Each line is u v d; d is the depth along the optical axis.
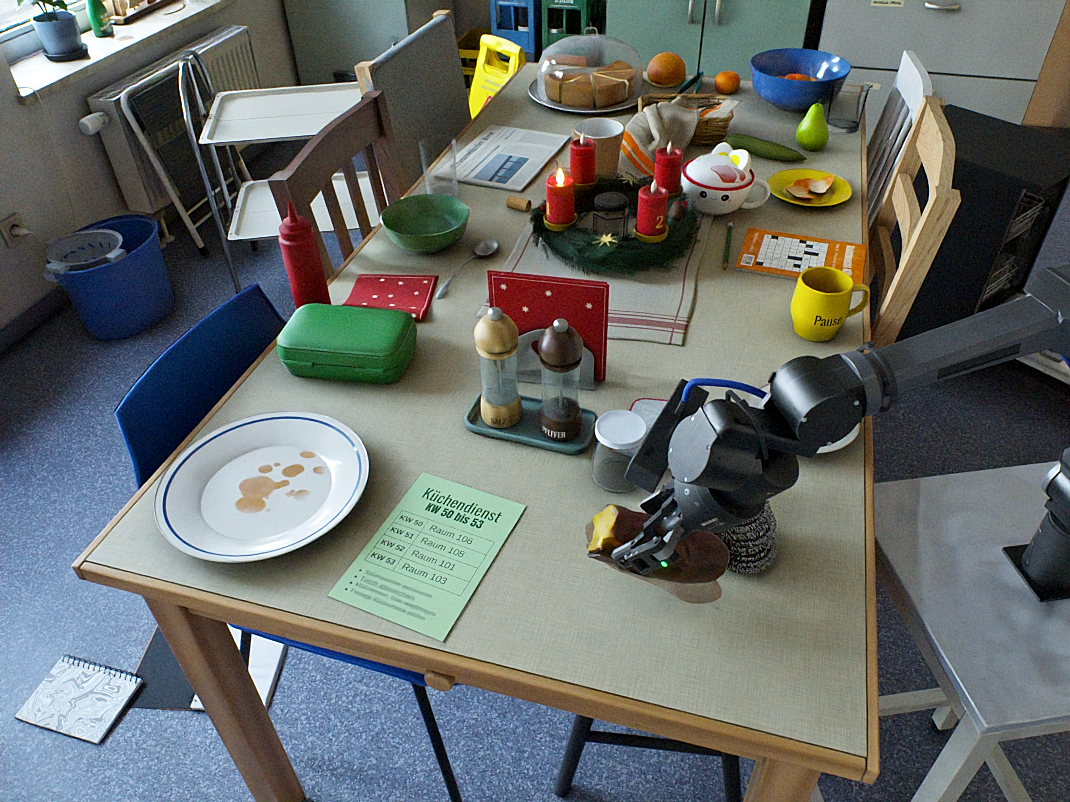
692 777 1.497
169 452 1.177
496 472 1.061
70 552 1.921
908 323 2.408
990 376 2.355
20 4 2.524
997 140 2.162
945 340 0.674
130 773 1.520
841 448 1.084
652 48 3.353
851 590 0.912
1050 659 0.881
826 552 0.953
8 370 2.456
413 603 0.907
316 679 1.660
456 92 2.069
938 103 1.438
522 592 0.918
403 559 0.954
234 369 1.299
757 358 1.234
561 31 3.570
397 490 1.040
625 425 0.999
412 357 1.251
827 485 1.034
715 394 1.172
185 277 2.840
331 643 0.898
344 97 2.592
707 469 0.666
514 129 1.888
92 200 2.774
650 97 1.876
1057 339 0.674
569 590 0.919
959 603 0.937
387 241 1.522
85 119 2.581
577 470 1.062
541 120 1.947
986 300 2.418
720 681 0.831
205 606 0.926
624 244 1.382
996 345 0.663
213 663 1.120
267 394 1.190
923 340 0.680
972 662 0.880
